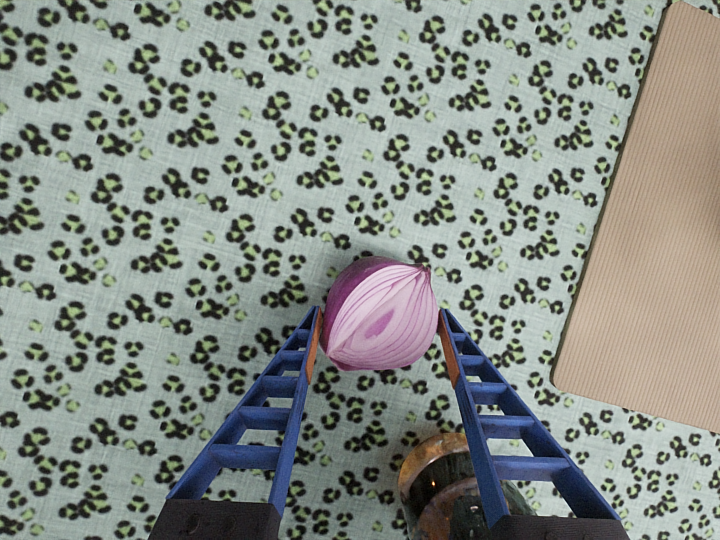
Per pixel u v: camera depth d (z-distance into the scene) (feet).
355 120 0.667
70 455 0.636
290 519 0.694
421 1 0.670
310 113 0.656
